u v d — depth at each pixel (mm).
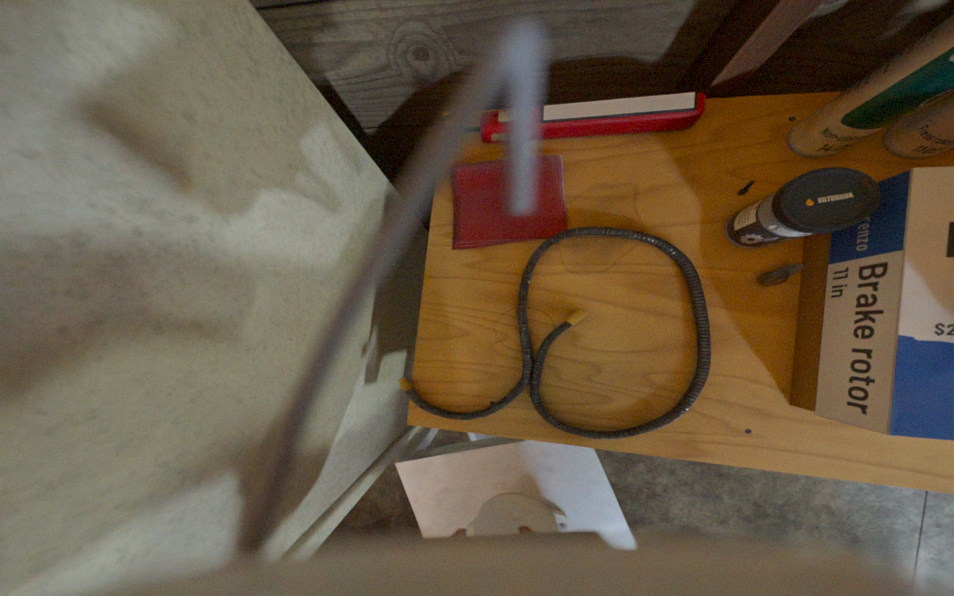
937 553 967
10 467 108
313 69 381
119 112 125
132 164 131
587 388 326
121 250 131
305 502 289
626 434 308
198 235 162
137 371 142
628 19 295
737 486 1059
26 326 107
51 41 105
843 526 1008
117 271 130
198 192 159
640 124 301
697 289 298
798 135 285
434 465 482
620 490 1123
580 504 445
